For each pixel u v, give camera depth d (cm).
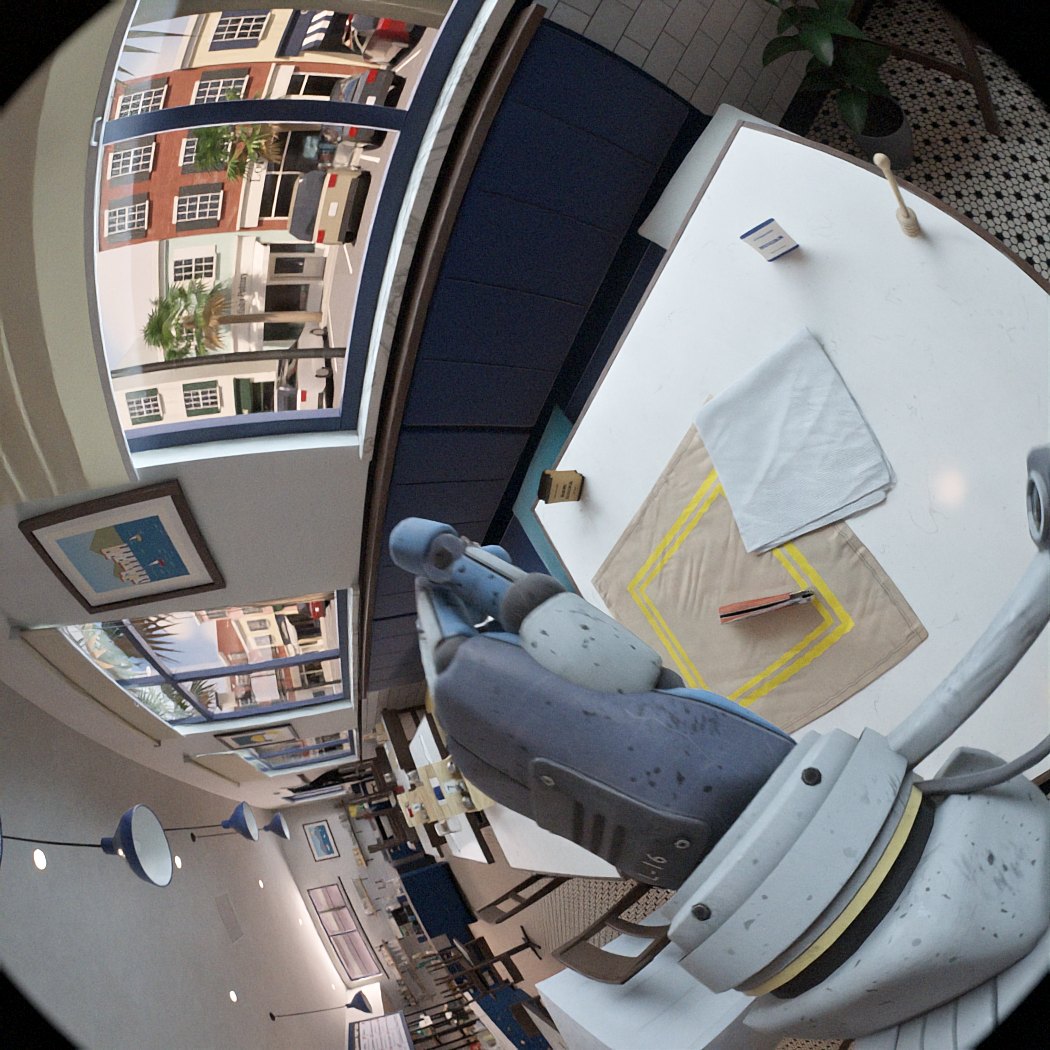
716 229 34.2
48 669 85.6
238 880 303.4
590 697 8.0
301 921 450.0
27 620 71.1
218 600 122.0
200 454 81.4
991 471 16.9
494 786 9.5
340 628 185.5
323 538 124.6
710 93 49.1
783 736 6.7
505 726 8.4
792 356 30.9
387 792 348.3
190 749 221.8
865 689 28.0
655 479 49.3
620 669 8.3
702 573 44.7
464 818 142.4
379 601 157.7
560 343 96.2
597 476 58.3
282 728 246.6
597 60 38.2
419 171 54.0
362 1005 194.1
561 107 46.7
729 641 42.0
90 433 55.0
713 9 26.8
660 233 62.4
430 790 110.3
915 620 23.9
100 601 88.9
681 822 6.0
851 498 28.6
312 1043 161.9
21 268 19.8
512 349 92.6
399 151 53.1
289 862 588.7
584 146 55.0
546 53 35.9
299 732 271.0
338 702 262.2
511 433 115.8
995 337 13.8
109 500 69.2
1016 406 13.8
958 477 19.8
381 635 181.5
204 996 93.4
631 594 55.0
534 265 76.0
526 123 48.4
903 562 25.0
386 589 153.0
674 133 54.7
